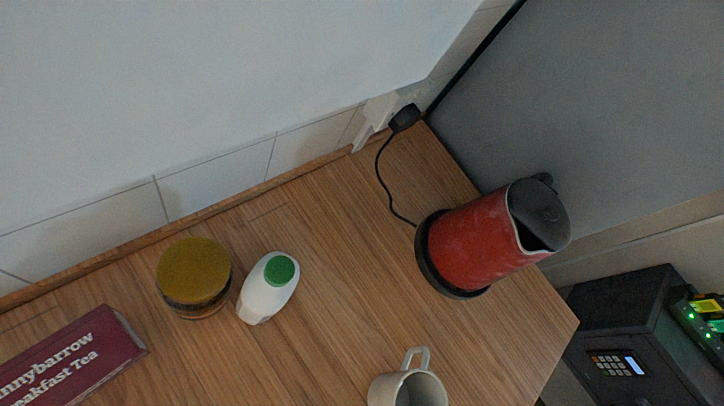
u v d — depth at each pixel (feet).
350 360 1.621
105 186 0.321
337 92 0.451
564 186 2.090
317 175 1.997
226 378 1.393
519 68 1.981
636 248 4.592
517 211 1.488
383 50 0.430
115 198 1.095
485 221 1.612
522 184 1.580
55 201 0.297
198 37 0.244
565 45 1.762
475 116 2.332
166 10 0.213
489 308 2.086
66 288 1.310
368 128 1.944
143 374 1.292
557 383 4.945
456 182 2.452
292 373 1.498
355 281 1.806
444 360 1.817
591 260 5.137
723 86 1.413
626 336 3.772
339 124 1.734
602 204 1.972
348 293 1.761
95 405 1.203
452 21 0.483
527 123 2.088
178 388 1.317
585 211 2.062
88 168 0.288
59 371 1.029
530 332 2.135
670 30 1.455
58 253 1.161
